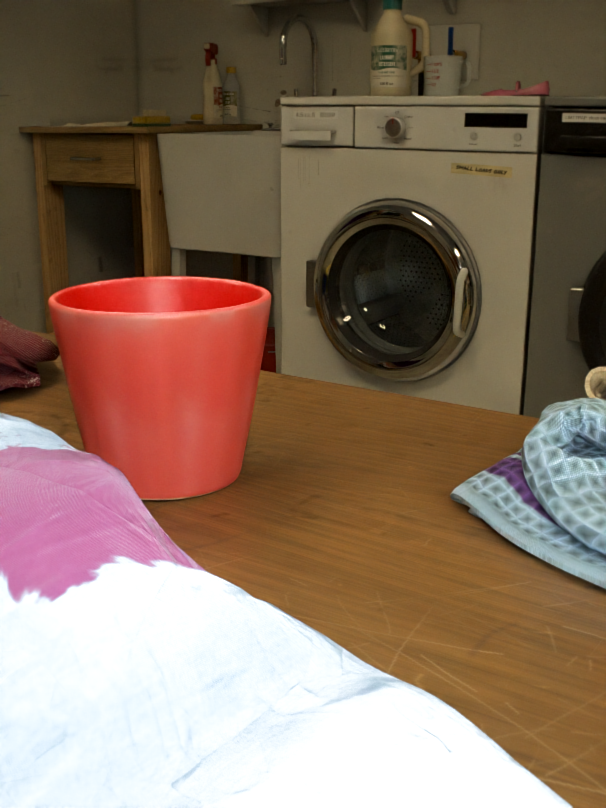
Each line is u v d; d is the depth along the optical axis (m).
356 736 0.207
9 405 0.615
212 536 0.427
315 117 2.365
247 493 0.475
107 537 0.253
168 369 0.431
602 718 0.297
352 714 0.220
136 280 0.514
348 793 0.189
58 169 3.083
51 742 0.227
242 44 3.249
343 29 3.032
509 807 0.182
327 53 3.084
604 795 0.263
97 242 3.495
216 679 0.241
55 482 0.270
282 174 2.464
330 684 0.246
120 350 0.428
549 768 0.274
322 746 0.206
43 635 0.237
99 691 0.233
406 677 0.320
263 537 0.426
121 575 0.245
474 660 0.330
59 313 0.441
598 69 2.643
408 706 0.224
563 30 2.667
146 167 2.882
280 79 3.203
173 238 2.881
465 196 2.210
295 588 0.380
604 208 2.045
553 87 2.723
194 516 0.448
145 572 0.247
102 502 0.265
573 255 2.107
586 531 0.392
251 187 2.671
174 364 0.431
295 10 3.107
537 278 2.166
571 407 0.423
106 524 0.257
